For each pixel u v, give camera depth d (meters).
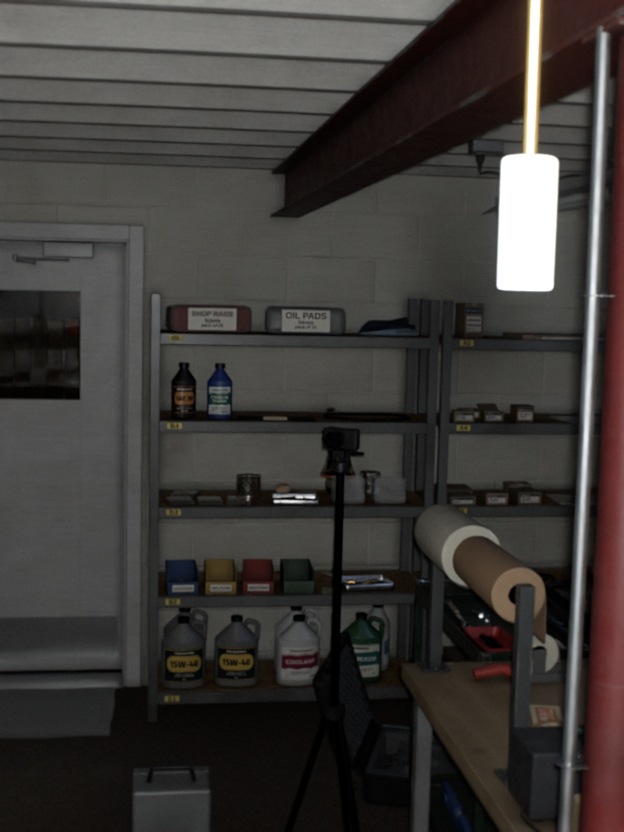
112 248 5.271
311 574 5.010
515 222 0.242
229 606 4.853
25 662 5.418
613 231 1.409
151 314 4.676
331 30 2.588
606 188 3.638
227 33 2.557
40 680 5.321
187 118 3.752
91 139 4.133
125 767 4.383
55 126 4.087
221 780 4.290
